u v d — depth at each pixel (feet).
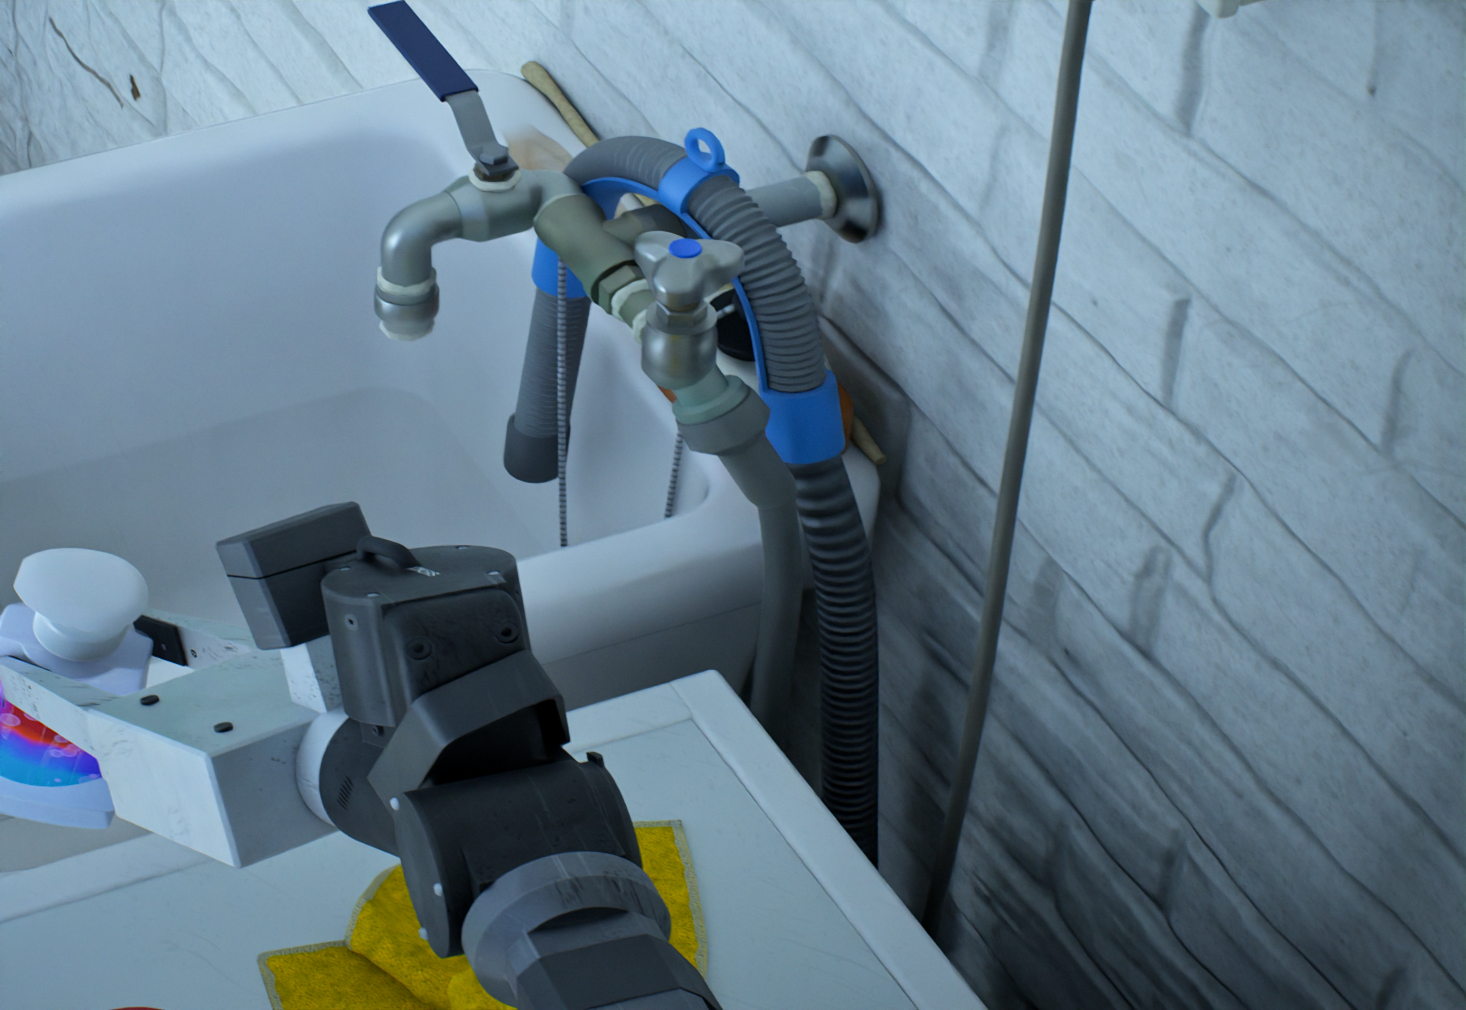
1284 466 4.597
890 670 5.888
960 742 5.733
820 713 5.713
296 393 6.568
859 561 5.458
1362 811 4.707
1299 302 4.455
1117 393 4.949
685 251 5.032
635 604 5.453
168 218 6.227
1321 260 4.402
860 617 5.517
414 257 5.390
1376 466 4.446
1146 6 4.533
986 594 4.971
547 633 5.416
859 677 5.597
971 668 5.616
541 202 5.400
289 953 4.962
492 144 5.369
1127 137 4.699
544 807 3.589
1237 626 4.831
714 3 5.700
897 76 5.221
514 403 6.232
